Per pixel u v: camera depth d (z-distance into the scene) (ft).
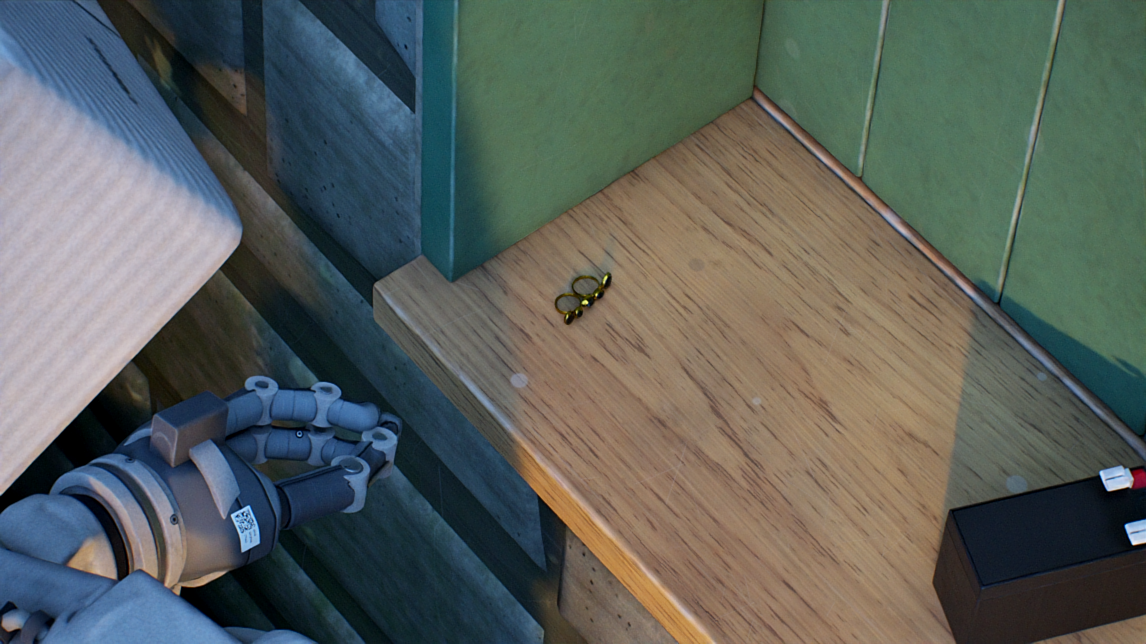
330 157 4.668
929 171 4.501
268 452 4.031
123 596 3.108
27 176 2.243
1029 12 4.114
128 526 3.647
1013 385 4.437
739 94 4.767
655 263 4.560
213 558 3.743
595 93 4.464
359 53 4.483
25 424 2.441
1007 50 4.197
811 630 4.130
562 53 4.334
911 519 4.264
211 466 3.748
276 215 5.024
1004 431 4.379
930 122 4.439
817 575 4.192
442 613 5.221
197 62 4.989
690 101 4.673
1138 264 4.173
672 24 4.496
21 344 2.370
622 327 4.473
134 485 3.677
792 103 4.730
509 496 4.751
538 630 4.934
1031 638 4.119
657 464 4.307
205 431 3.761
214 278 5.399
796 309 4.514
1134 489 4.101
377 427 4.027
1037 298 4.419
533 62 4.296
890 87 4.483
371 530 5.314
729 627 4.127
